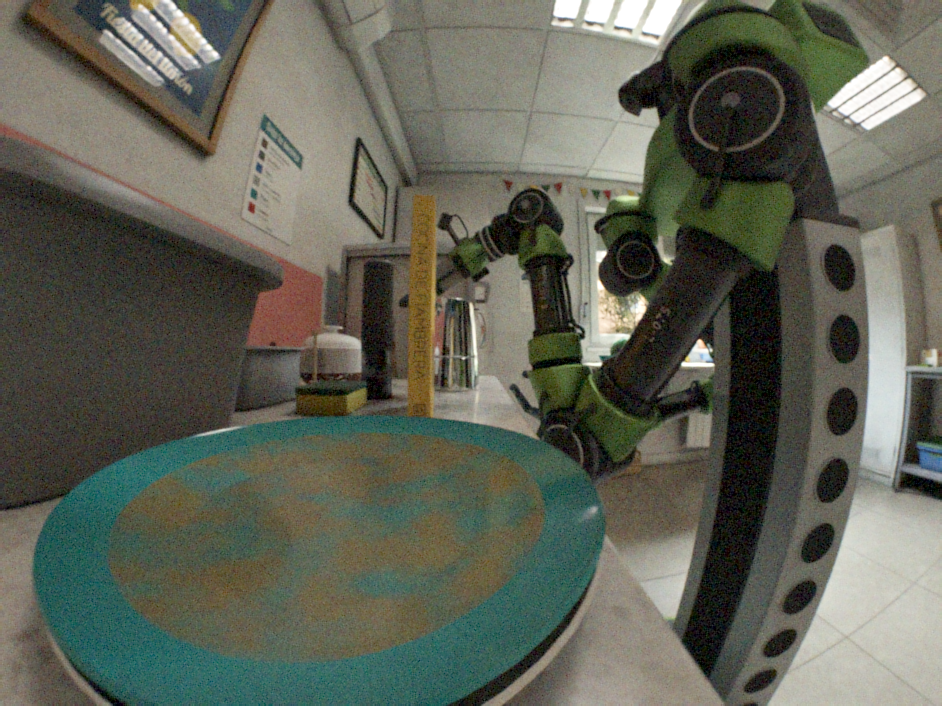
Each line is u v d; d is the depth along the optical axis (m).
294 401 0.402
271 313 0.702
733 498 0.401
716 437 0.478
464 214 1.799
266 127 0.584
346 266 0.992
